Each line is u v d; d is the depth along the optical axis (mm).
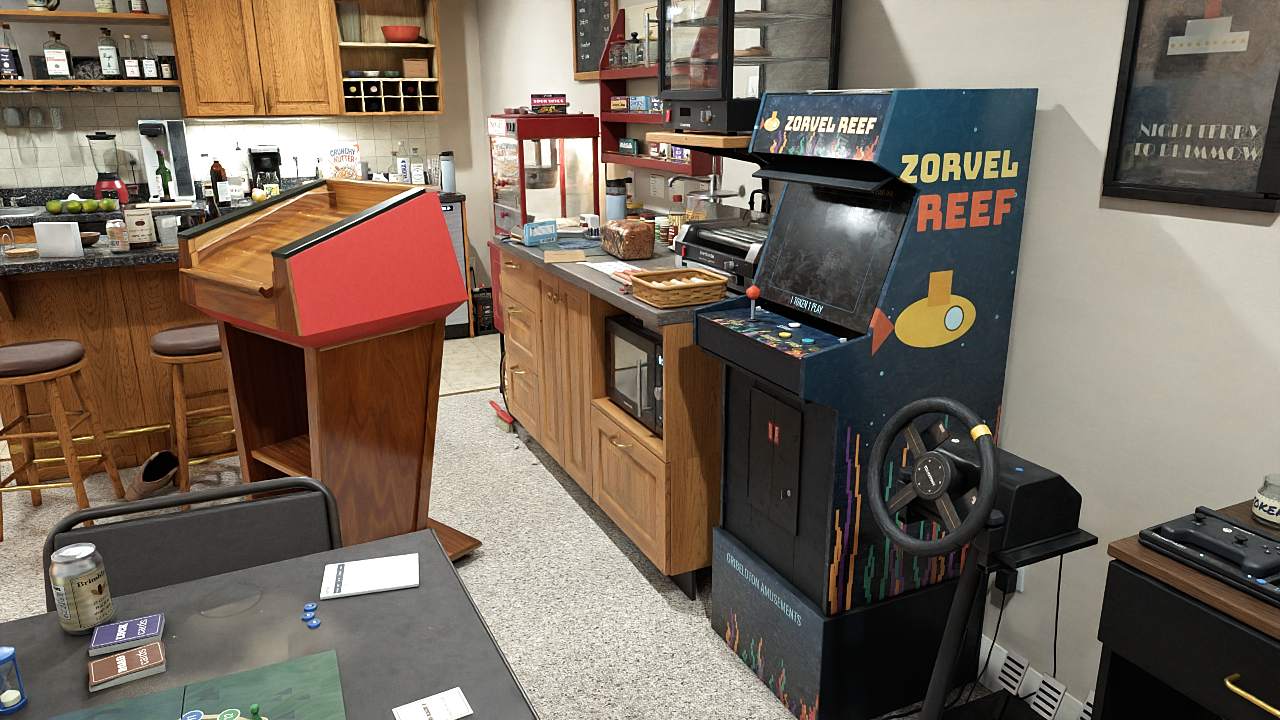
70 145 4907
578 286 2832
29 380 2869
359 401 2511
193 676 1179
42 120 4825
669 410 2411
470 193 5929
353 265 2344
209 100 4861
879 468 1638
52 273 3345
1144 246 1704
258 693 1138
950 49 2084
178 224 3580
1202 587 1276
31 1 4557
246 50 4879
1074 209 1834
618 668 2315
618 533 3034
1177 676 1318
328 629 1279
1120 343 1777
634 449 2643
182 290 2625
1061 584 1990
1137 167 1686
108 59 4770
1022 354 2005
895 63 2257
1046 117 1868
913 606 2074
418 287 2501
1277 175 1454
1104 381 1822
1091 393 1854
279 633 1271
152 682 1168
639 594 2659
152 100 5016
